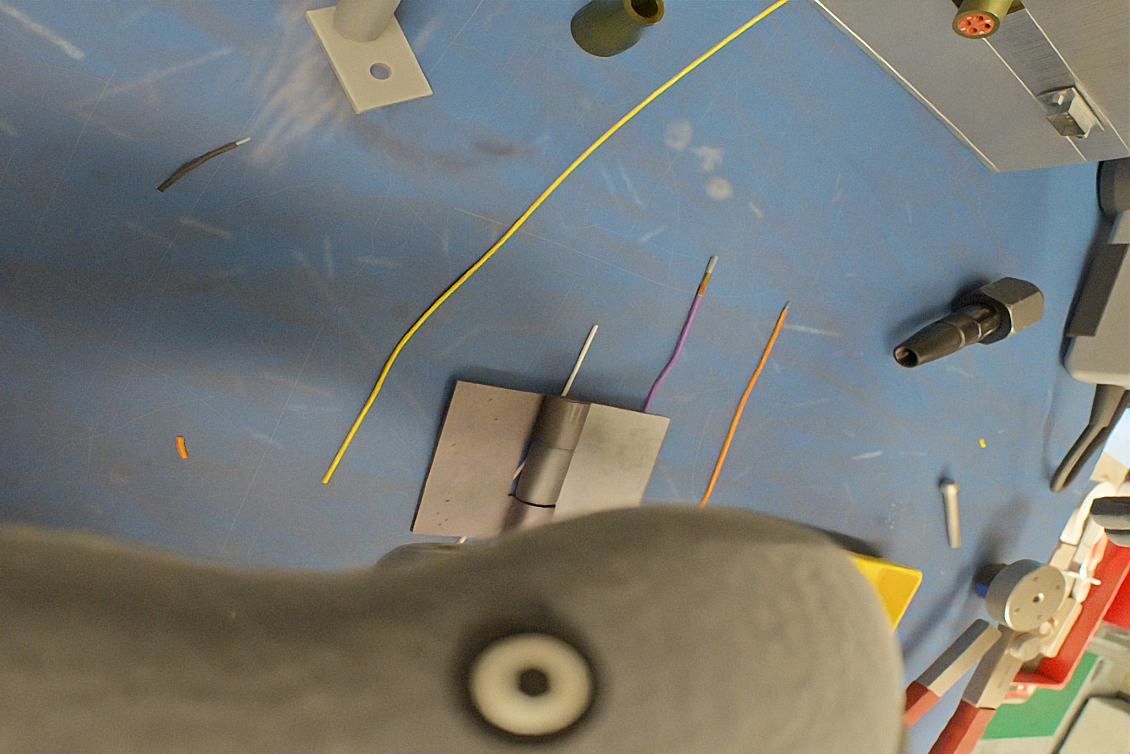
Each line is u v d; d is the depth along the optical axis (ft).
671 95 0.701
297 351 0.597
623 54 0.664
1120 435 2.203
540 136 0.648
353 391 0.629
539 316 0.696
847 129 0.826
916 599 1.163
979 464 1.148
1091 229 1.163
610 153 0.686
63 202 0.483
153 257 0.523
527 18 0.610
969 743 1.180
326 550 0.652
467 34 0.590
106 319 0.518
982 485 1.171
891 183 0.884
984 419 1.121
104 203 0.496
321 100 0.550
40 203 0.476
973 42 0.720
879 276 0.912
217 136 0.521
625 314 0.741
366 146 0.578
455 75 0.595
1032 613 1.162
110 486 0.548
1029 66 0.725
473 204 0.636
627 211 0.712
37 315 0.493
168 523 0.577
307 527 0.638
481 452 0.688
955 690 1.347
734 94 0.737
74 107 0.470
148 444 0.556
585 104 0.660
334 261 0.592
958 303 0.986
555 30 0.626
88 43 0.463
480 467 0.692
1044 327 1.153
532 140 0.646
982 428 1.125
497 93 0.618
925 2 0.685
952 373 1.044
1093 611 2.711
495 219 0.650
